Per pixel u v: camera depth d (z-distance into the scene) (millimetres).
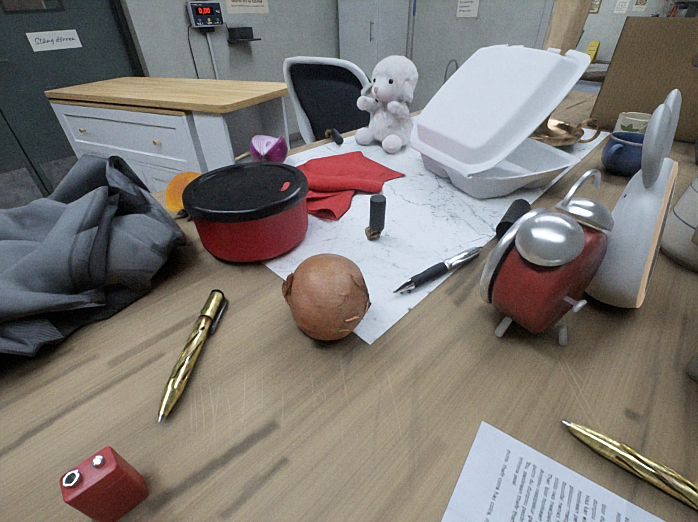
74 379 264
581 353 272
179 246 421
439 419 231
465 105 489
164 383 260
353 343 288
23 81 2164
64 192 415
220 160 1325
